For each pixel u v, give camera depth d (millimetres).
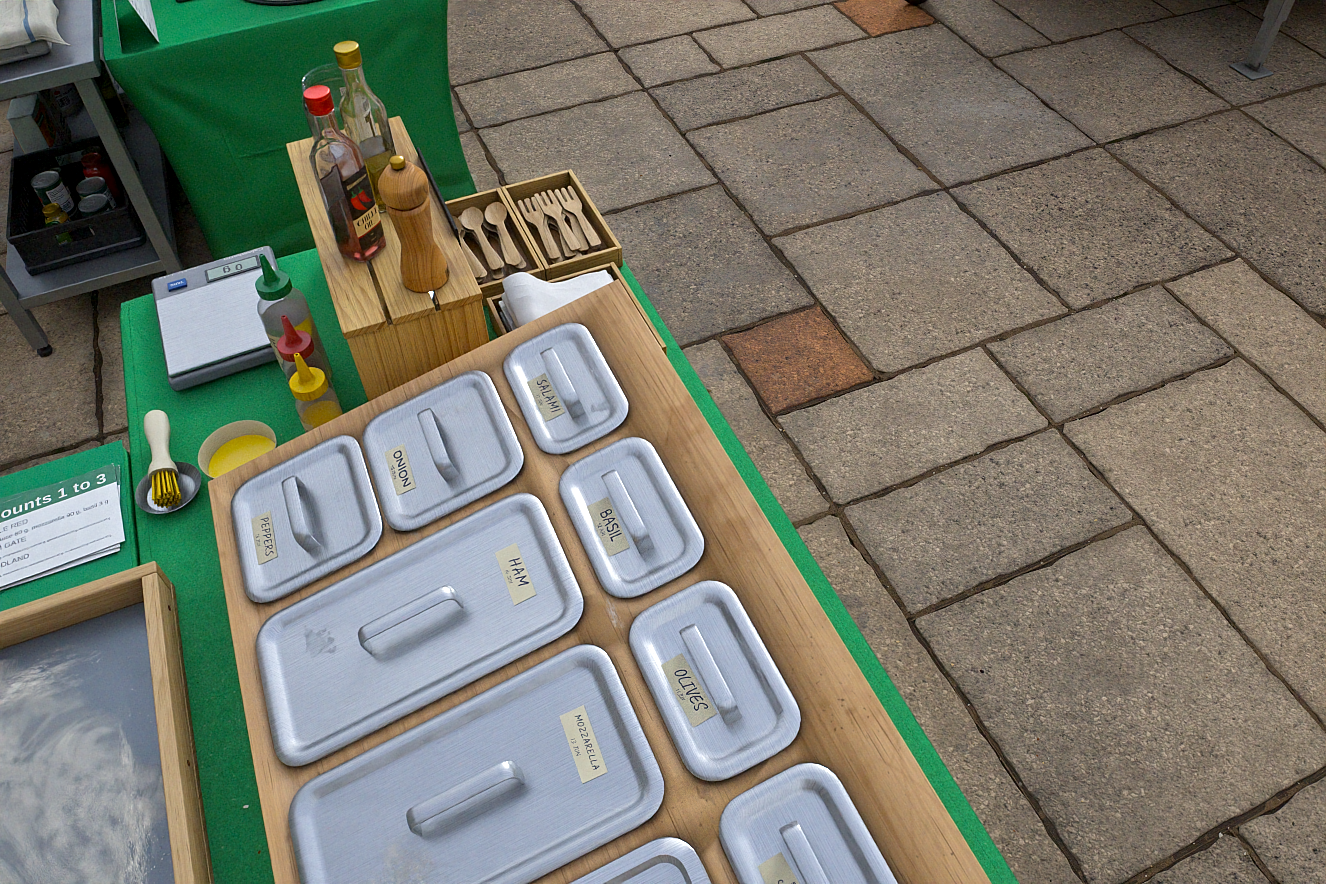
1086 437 2252
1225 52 3439
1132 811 1687
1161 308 2539
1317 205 2835
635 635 889
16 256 2453
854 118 3151
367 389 1208
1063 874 1620
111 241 2427
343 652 954
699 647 844
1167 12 3641
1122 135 3080
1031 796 1714
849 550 2058
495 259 1486
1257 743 1761
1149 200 2851
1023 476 2181
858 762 786
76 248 2400
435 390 1120
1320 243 2716
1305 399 2322
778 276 2638
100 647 1083
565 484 1003
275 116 2253
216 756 1013
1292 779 1714
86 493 1238
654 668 866
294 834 850
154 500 1201
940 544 2065
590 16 3638
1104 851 1643
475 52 3472
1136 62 3386
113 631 1096
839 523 2104
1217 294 2576
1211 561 2023
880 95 3243
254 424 1266
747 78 3322
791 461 2219
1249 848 1637
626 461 1010
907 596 1984
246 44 2100
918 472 2192
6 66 2004
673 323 2523
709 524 945
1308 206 2831
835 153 3020
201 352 1357
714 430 1301
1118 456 2213
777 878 748
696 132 3104
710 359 2436
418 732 880
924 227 2773
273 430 1312
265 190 2388
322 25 2139
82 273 2401
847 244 2725
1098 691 1838
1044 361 2417
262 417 1328
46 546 1184
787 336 2486
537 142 3081
